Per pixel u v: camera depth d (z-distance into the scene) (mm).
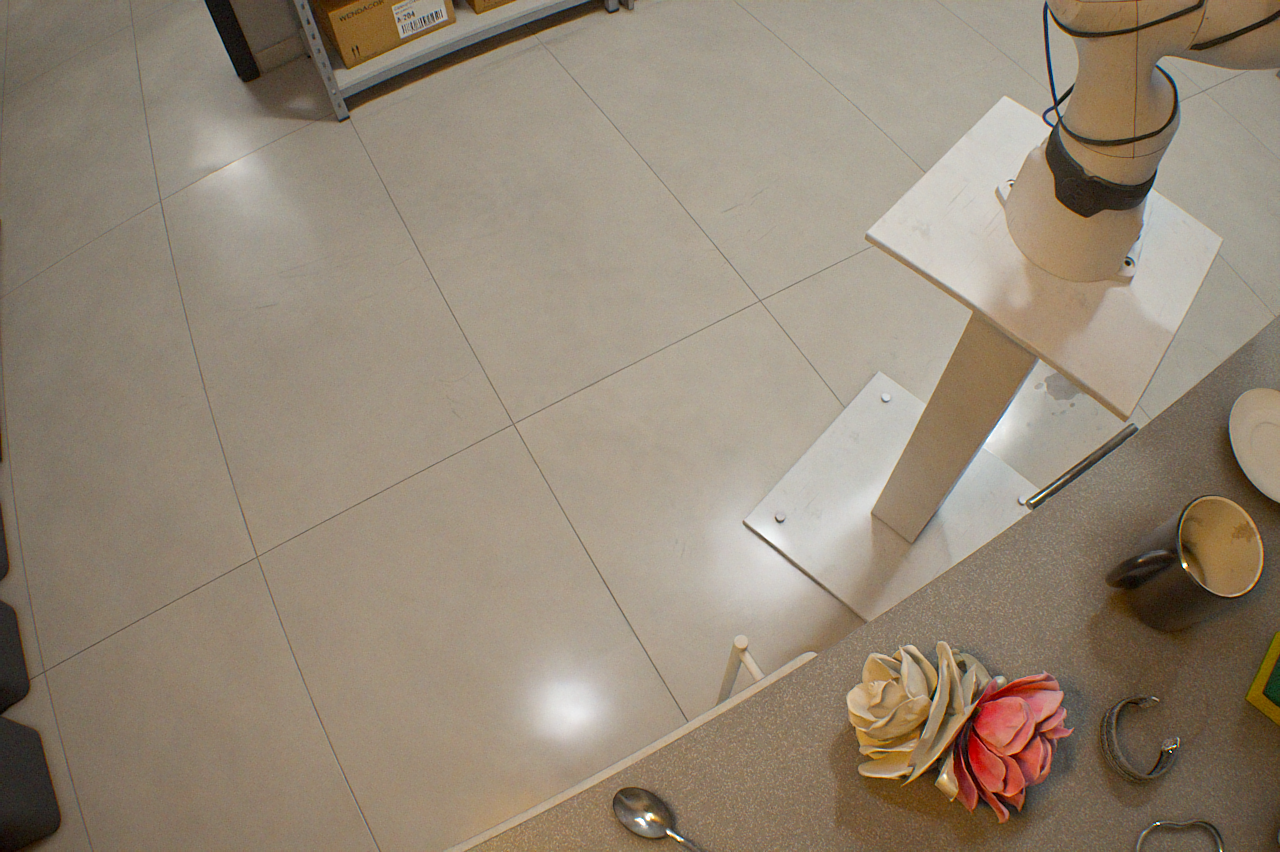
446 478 1676
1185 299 831
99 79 2466
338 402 1770
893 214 892
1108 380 785
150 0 2703
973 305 834
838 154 2070
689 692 1461
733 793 558
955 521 1580
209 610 1550
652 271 1904
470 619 1537
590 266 1917
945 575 627
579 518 1627
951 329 1806
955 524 1577
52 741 1406
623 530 1612
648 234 1957
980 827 534
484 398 1761
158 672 1486
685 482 1655
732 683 835
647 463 1678
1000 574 625
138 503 1667
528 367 1794
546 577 1572
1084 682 579
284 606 1554
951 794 468
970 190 909
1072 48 2310
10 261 2060
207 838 1329
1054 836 525
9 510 1665
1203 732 550
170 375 1825
